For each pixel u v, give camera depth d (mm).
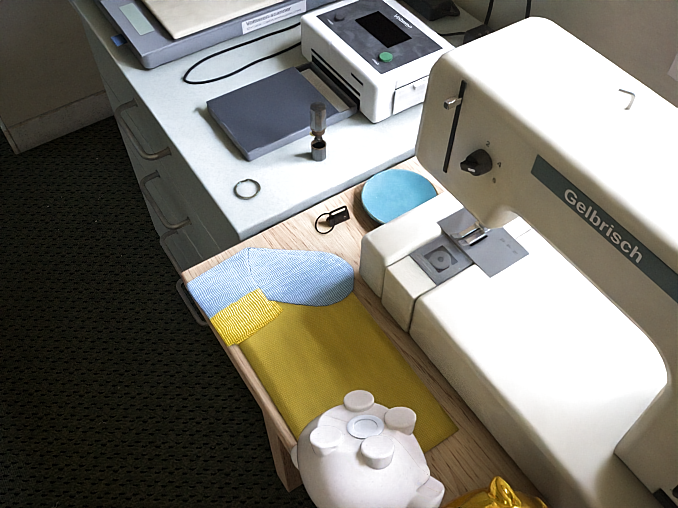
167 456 1277
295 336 617
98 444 1289
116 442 1292
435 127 477
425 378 593
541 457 487
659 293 356
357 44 792
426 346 583
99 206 1677
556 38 445
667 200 353
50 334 1442
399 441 465
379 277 606
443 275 579
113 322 1464
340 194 731
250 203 721
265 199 725
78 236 1615
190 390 1365
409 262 587
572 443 480
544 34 448
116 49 893
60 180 1732
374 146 779
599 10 802
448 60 433
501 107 406
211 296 633
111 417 1325
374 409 499
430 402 577
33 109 1736
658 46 753
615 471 467
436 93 456
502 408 507
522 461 519
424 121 486
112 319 1469
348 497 449
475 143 443
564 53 435
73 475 1249
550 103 402
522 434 497
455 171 481
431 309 552
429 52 784
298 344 611
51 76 1699
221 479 1251
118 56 883
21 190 1709
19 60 1614
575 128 388
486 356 525
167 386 1370
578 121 392
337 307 637
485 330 540
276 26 930
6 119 1708
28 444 1285
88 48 1706
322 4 953
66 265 1560
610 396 504
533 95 407
